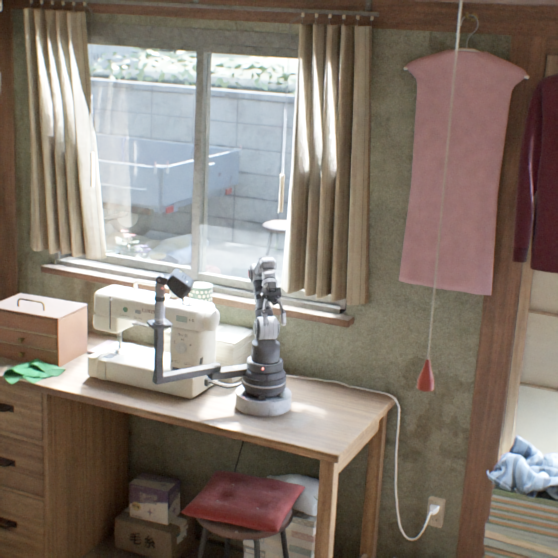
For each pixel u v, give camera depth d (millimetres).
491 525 2899
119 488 3662
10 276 3766
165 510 3481
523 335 3007
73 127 3432
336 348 3265
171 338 3065
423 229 2969
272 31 3113
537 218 2795
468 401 3112
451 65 2824
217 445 3551
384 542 3351
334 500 2823
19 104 3586
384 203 3084
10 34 3520
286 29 3092
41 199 3573
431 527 3264
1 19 3522
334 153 3062
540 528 2845
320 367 3306
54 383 3148
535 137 2770
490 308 3003
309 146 3105
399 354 3175
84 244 3587
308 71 3012
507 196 2906
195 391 3069
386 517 3327
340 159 3020
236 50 3201
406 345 3158
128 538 3524
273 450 3456
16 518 3333
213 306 3098
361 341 3221
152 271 3565
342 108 2970
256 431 2863
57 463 3269
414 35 2928
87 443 3417
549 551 2853
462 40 2873
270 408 2959
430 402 3167
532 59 2791
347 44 2916
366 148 3000
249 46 3180
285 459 3444
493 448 3099
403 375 3186
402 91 2981
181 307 3047
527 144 2760
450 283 2971
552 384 3029
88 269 3614
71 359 3347
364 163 3008
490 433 3092
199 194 3377
